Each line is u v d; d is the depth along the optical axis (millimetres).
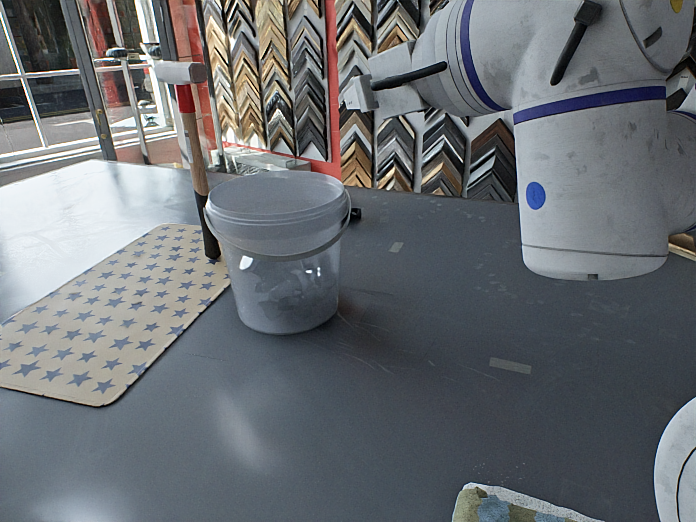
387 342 636
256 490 438
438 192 2251
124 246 937
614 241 306
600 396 536
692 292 732
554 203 320
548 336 640
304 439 490
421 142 2227
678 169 309
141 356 619
